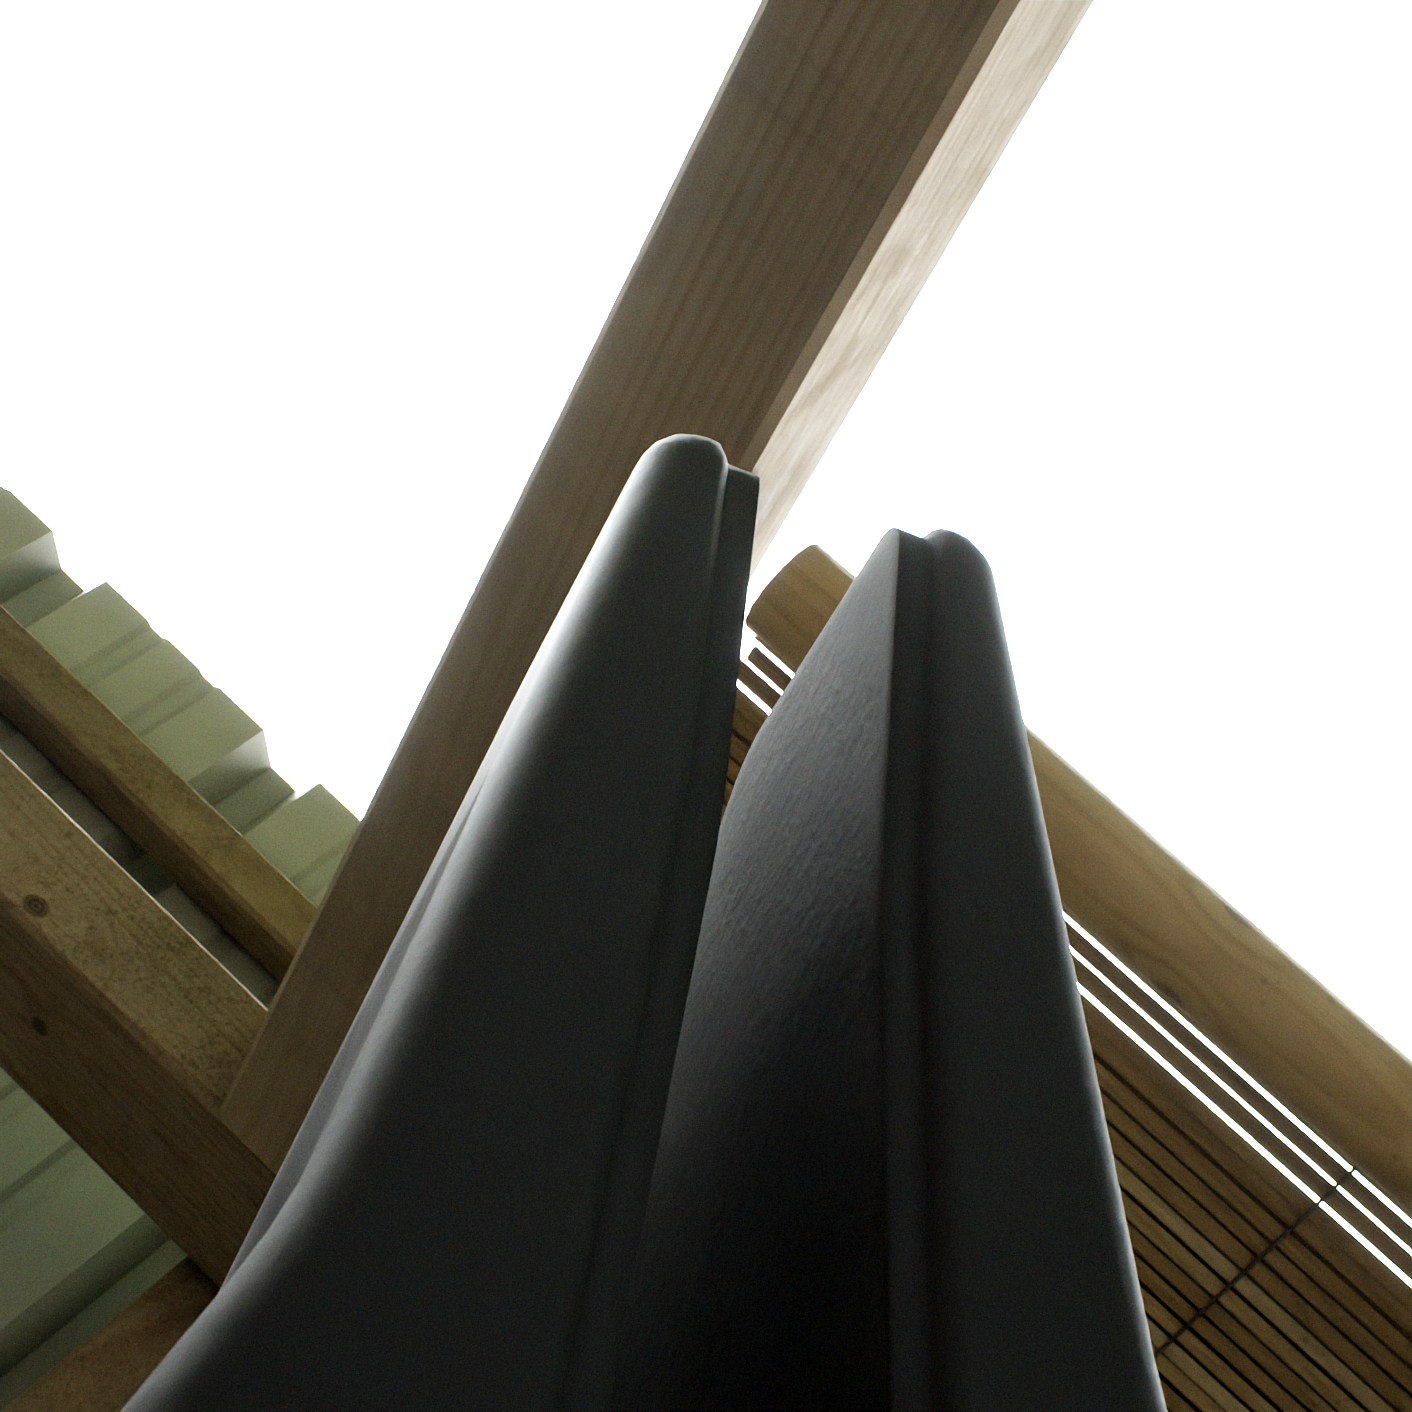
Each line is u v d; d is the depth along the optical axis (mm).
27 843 1612
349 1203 52
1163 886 1084
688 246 1062
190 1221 1609
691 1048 76
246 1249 75
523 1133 55
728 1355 65
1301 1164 1115
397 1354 50
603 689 64
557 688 64
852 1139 61
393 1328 51
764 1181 66
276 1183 75
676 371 1093
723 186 1039
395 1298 51
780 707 80
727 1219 68
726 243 1050
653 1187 75
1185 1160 1151
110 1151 1629
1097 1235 59
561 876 60
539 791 61
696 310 1073
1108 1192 60
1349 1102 1061
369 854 1347
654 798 62
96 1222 1814
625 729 64
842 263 1022
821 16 980
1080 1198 60
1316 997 1074
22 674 2005
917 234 1043
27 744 2030
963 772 67
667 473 71
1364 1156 1066
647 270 1079
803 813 73
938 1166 59
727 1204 68
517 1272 52
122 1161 1625
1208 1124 1135
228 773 2095
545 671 65
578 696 64
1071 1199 59
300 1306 50
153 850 1991
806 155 1010
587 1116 56
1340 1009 1075
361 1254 51
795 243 1030
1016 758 69
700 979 78
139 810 1975
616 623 66
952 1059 61
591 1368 52
